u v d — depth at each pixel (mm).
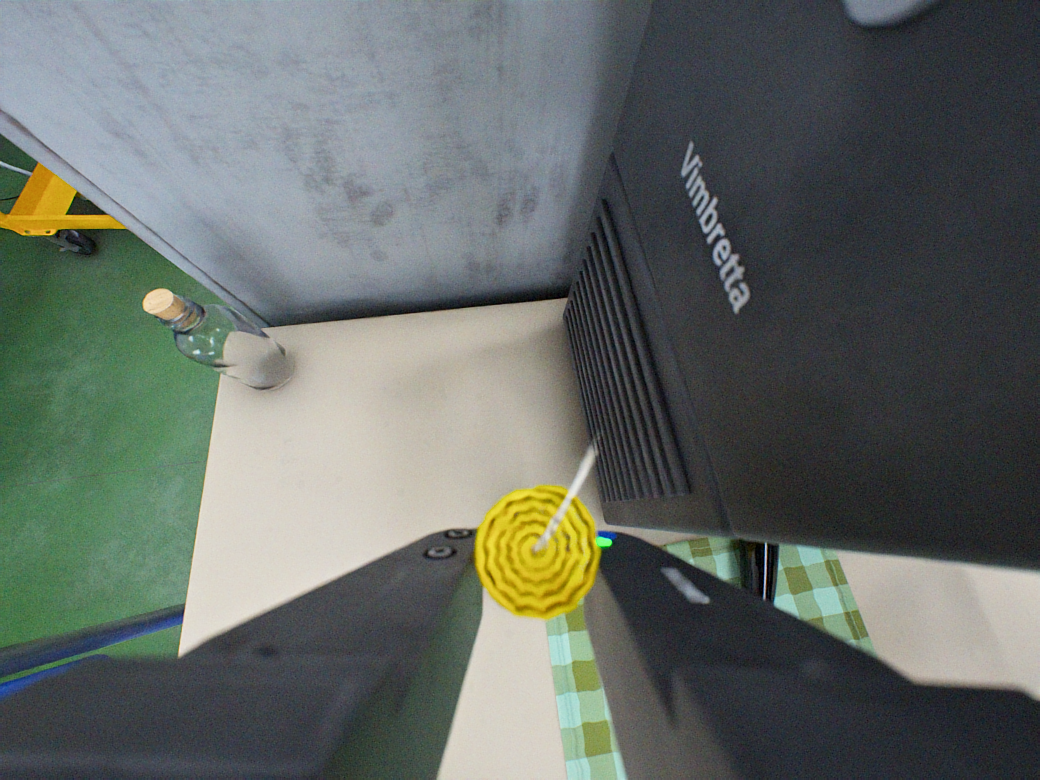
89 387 1026
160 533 906
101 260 1170
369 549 248
